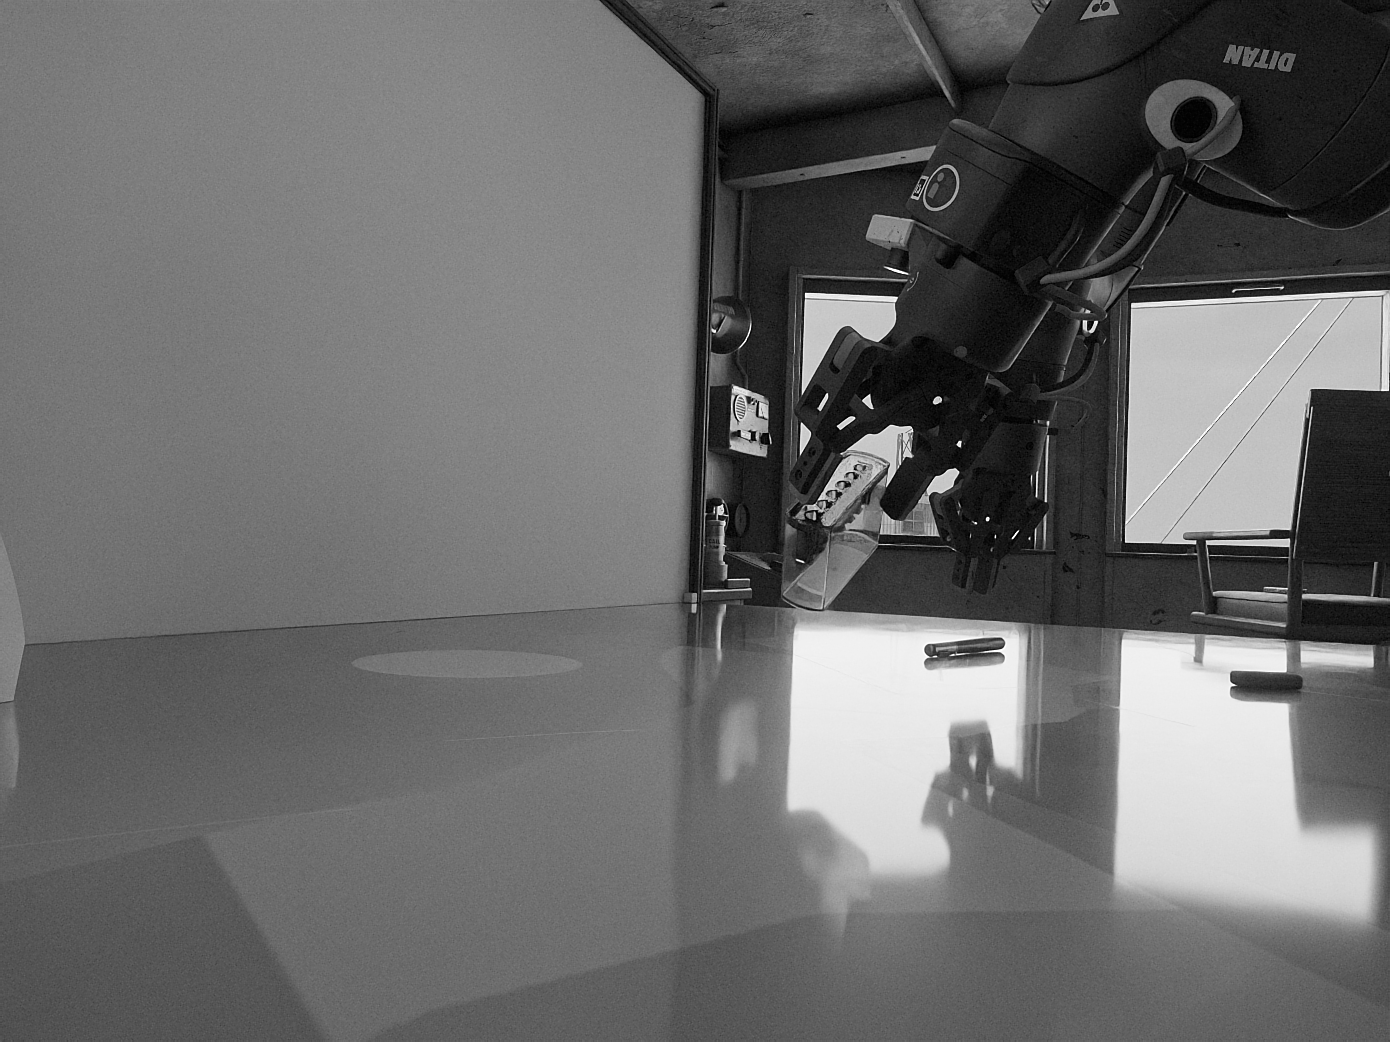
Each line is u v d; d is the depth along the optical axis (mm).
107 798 346
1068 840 335
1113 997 214
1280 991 220
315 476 1036
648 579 1645
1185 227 3366
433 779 390
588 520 1485
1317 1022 206
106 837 302
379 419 1113
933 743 501
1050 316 851
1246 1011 210
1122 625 3330
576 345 1448
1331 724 608
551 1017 197
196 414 915
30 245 784
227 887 263
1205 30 437
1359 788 430
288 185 998
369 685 633
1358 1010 212
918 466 612
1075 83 459
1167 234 3385
